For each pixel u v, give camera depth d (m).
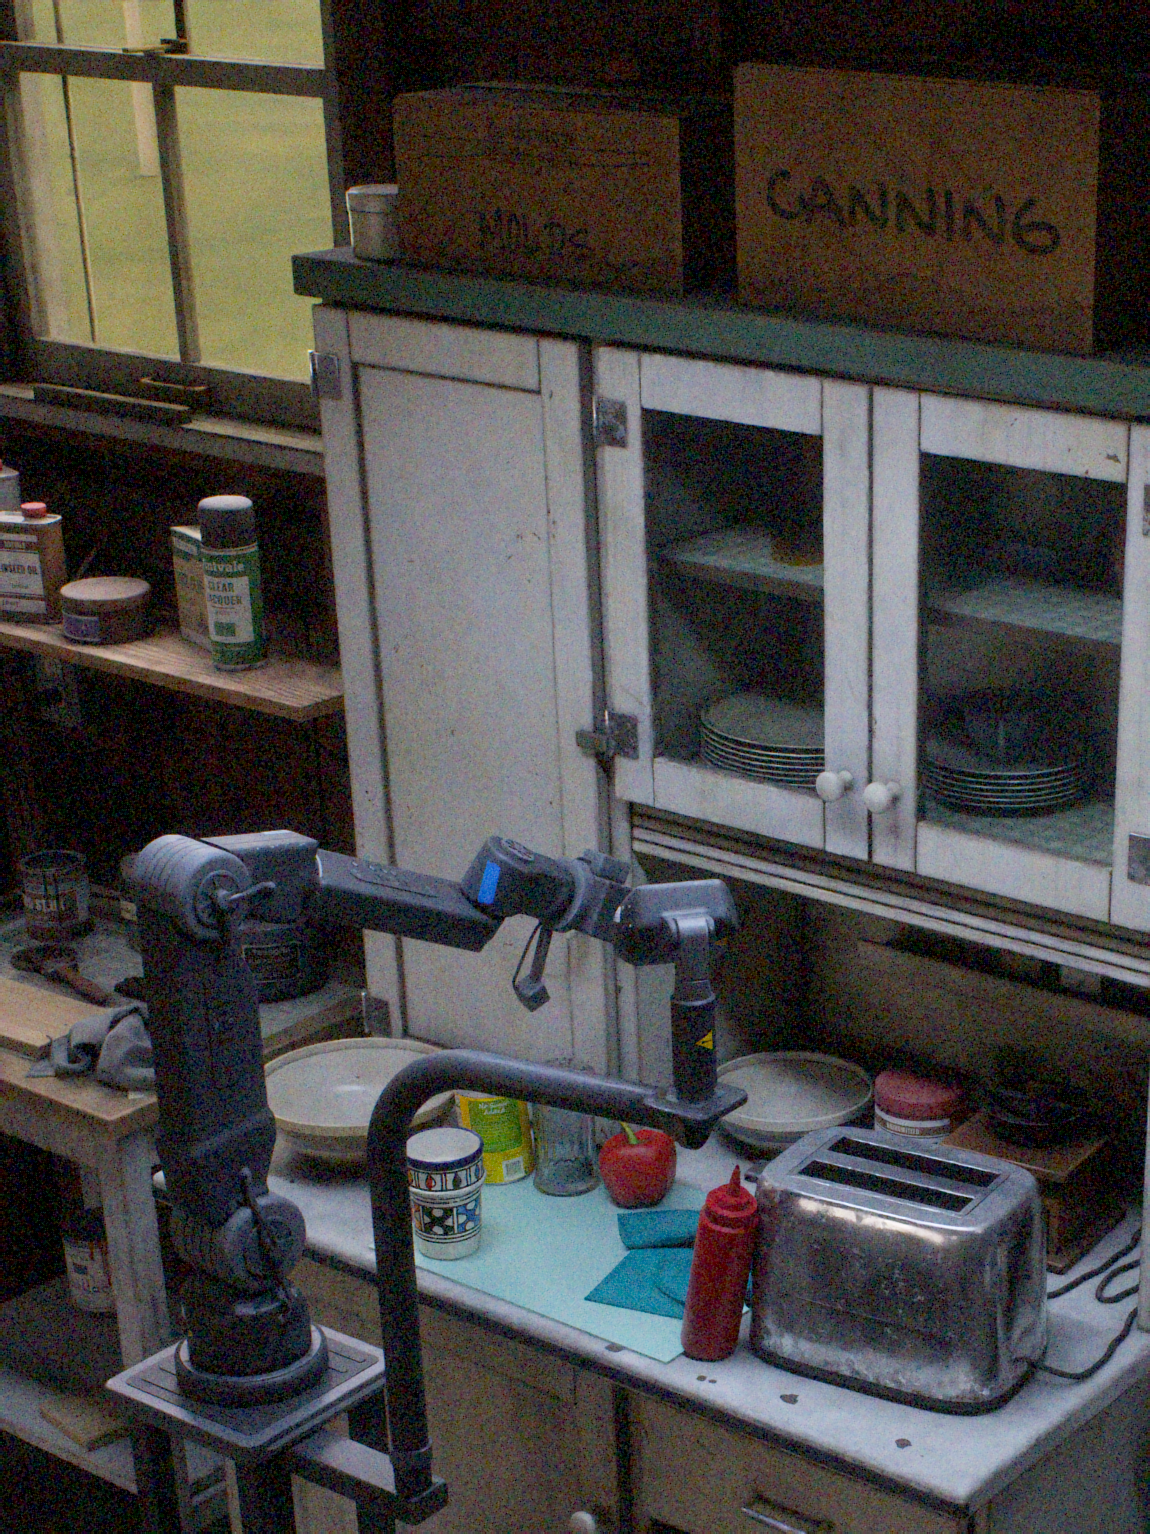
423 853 3.060
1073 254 2.343
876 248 2.469
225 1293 2.423
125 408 3.511
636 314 2.608
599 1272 2.805
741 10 2.855
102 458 3.770
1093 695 2.839
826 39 2.820
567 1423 2.814
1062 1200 2.806
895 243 2.454
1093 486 2.753
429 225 2.756
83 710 3.774
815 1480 2.617
